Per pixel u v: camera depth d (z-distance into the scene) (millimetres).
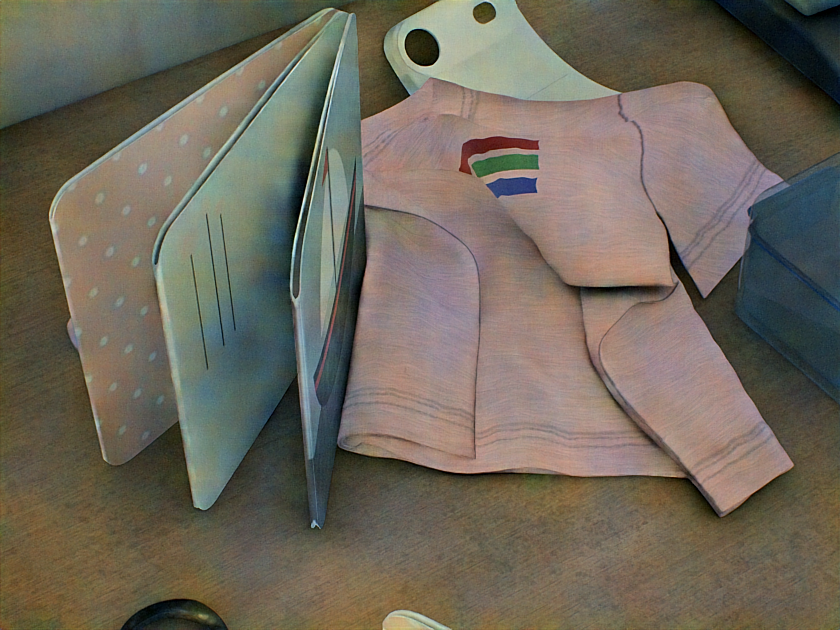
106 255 603
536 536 648
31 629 619
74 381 708
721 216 767
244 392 658
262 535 650
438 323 705
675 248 746
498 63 834
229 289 615
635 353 704
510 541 647
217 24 868
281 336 680
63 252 583
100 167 577
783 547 643
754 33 881
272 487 667
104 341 626
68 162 810
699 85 777
